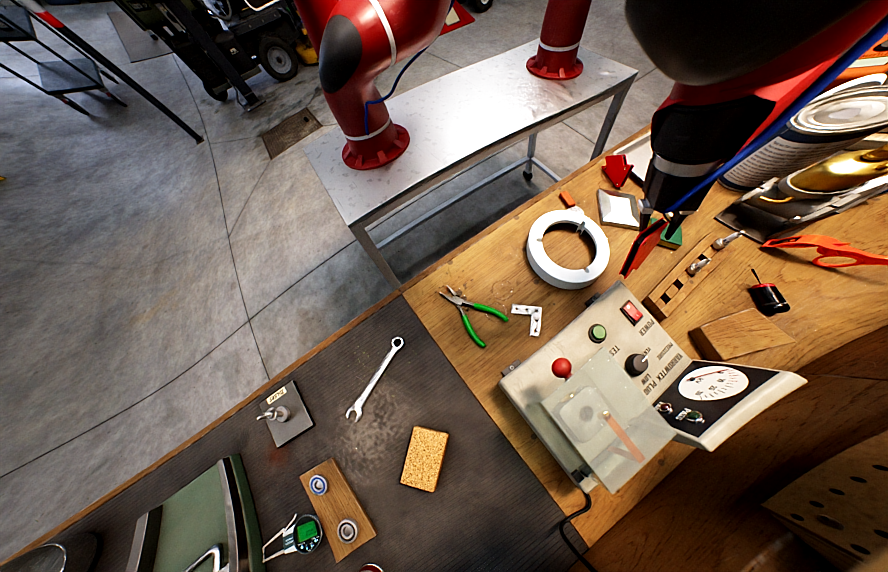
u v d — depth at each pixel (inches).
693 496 13.61
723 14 5.48
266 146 97.27
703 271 19.48
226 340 65.26
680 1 5.59
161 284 77.63
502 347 21.04
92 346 71.29
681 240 21.05
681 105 9.42
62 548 18.22
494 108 30.75
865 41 8.34
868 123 18.63
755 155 21.18
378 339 22.65
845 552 9.86
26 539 54.00
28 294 82.67
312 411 20.99
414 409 20.20
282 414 20.09
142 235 89.28
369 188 27.93
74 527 20.14
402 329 22.66
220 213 85.93
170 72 145.36
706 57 5.96
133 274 81.49
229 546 16.21
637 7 6.02
